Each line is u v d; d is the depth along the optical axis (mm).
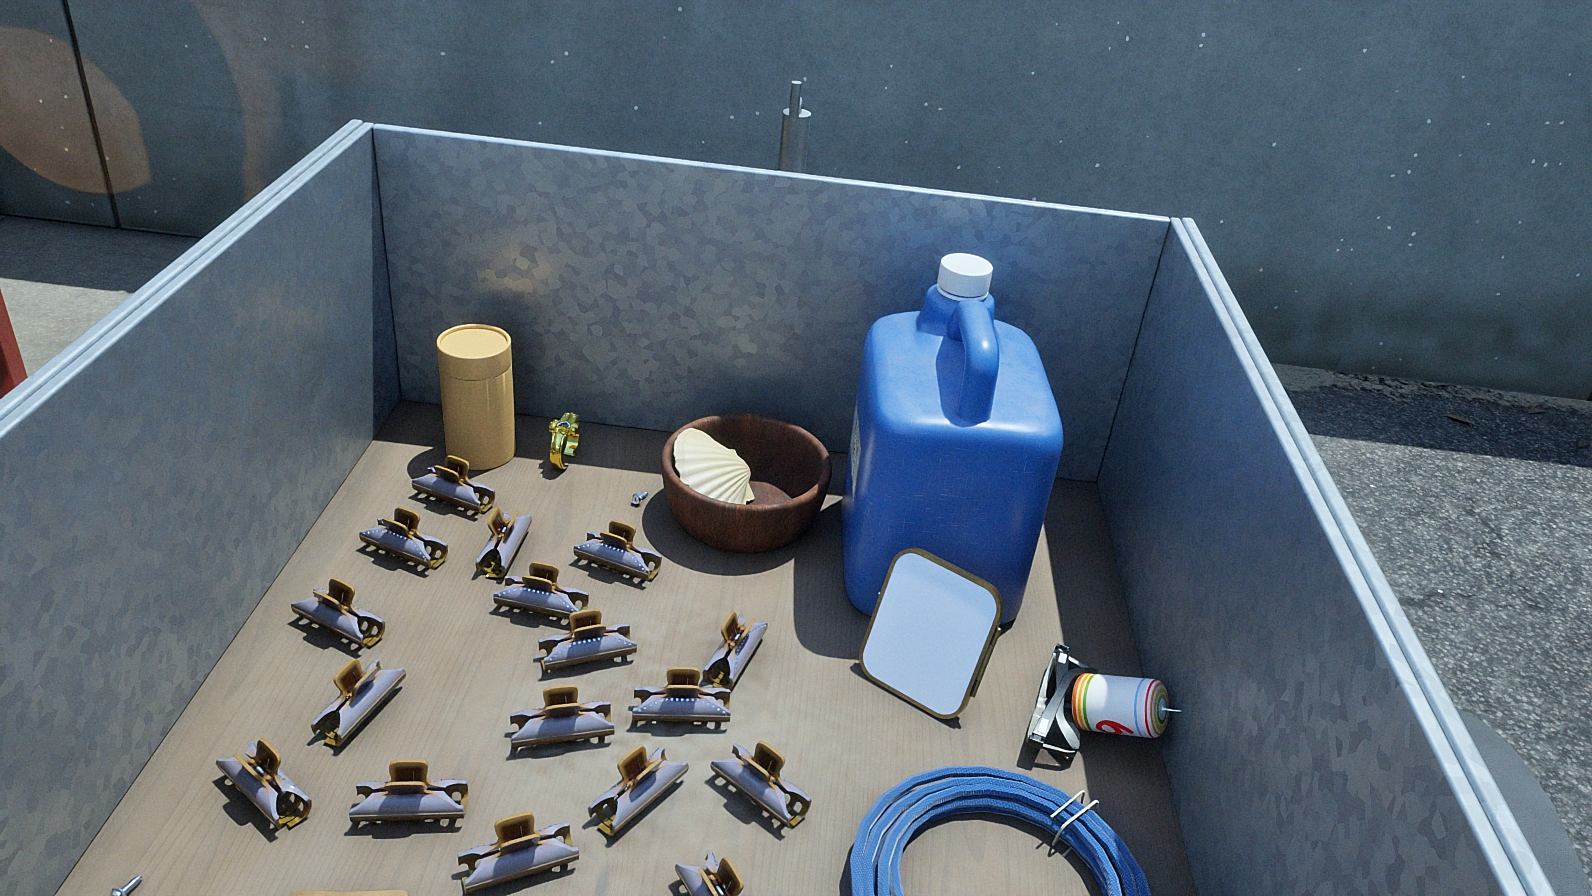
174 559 982
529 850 909
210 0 2201
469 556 1237
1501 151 2190
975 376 1072
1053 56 2152
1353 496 2074
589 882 925
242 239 1032
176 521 978
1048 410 1123
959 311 1135
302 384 1186
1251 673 909
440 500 1311
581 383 1440
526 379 1442
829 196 1287
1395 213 2268
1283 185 2253
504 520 1240
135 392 898
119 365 873
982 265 1201
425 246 1353
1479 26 2074
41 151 2391
